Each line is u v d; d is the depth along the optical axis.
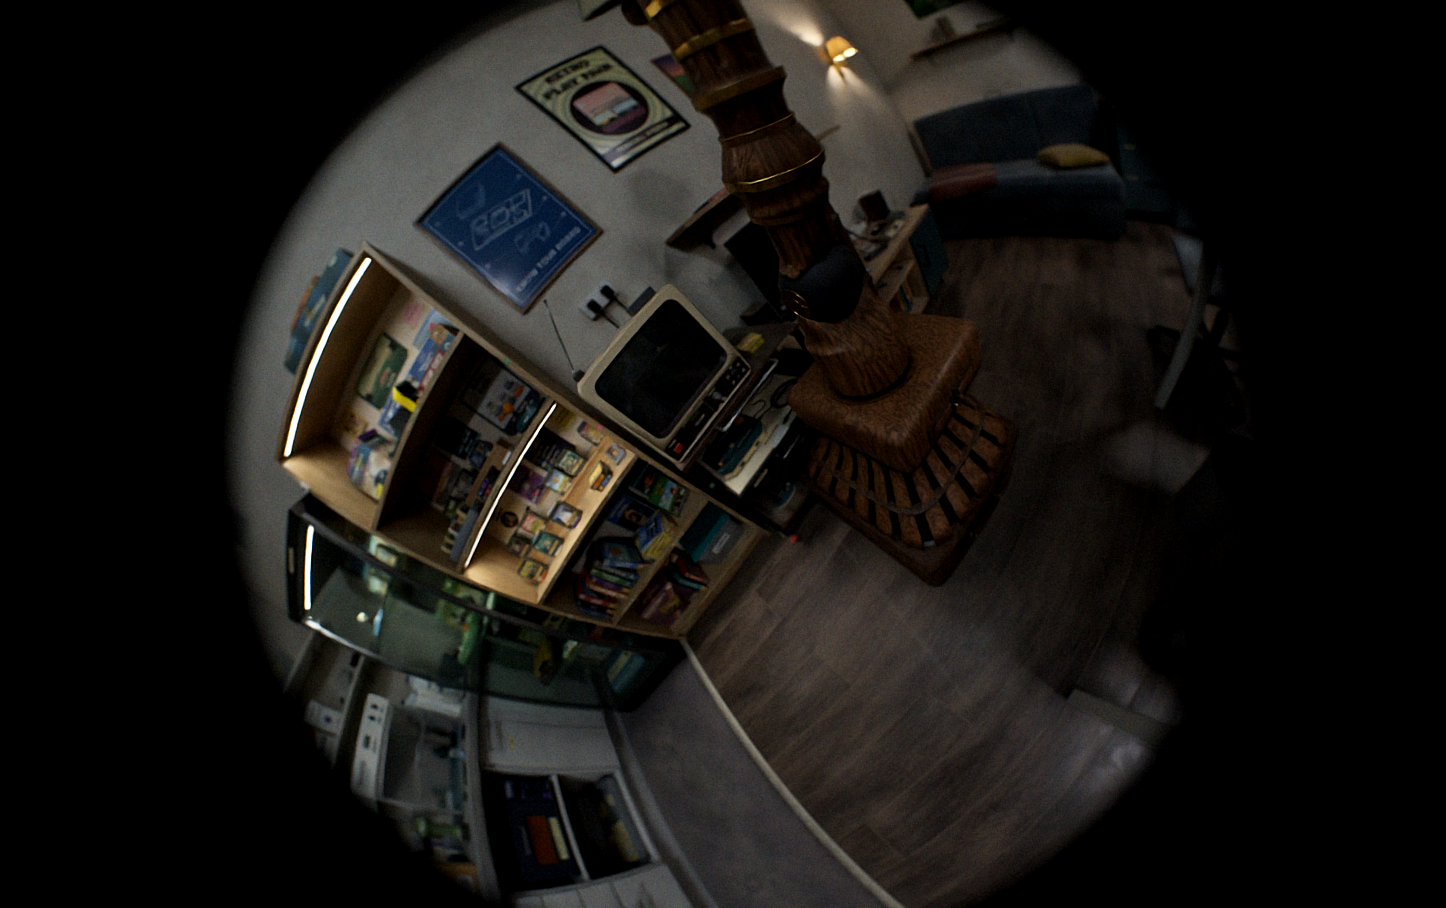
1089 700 0.237
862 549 1.021
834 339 0.461
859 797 0.493
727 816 0.622
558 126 0.551
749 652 1.054
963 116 0.911
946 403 0.472
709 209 0.820
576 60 0.409
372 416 0.538
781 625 1.046
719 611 1.263
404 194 0.360
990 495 0.653
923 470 0.595
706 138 0.841
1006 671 0.495
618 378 0.660
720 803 0.673
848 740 0.644
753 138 0.207
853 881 0.272
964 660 0.595
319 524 0.295
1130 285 0.533
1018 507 0.710
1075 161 0.483
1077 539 0.525
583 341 0.943
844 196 1.304
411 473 0.627
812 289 0.393
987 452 0.570
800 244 0.340
